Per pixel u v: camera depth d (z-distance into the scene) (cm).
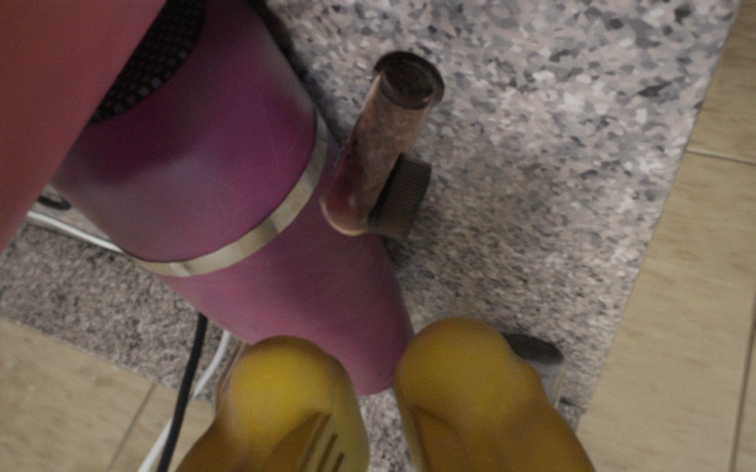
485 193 22.9
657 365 42.6
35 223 56.4
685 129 16.5
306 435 9.3
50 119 6.8
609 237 22.2
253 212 17.4
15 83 5.7
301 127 18.1
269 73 16.7
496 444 8.6
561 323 30.3
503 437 8.8
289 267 19.6
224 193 16.5
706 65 14.6
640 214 20.4
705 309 43.9
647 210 20.0
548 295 28.2
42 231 56.3
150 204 16.0
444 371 9.0
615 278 24.6
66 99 7.0
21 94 5.9
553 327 31.1
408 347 9.7
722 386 41.2
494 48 16.6
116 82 15.2
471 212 24.5
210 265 18.2
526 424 8.9
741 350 42.1
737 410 40.6
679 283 45.1
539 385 9.7
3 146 6.0
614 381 42.7
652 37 14.4
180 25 15.7
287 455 9.1
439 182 23.5
